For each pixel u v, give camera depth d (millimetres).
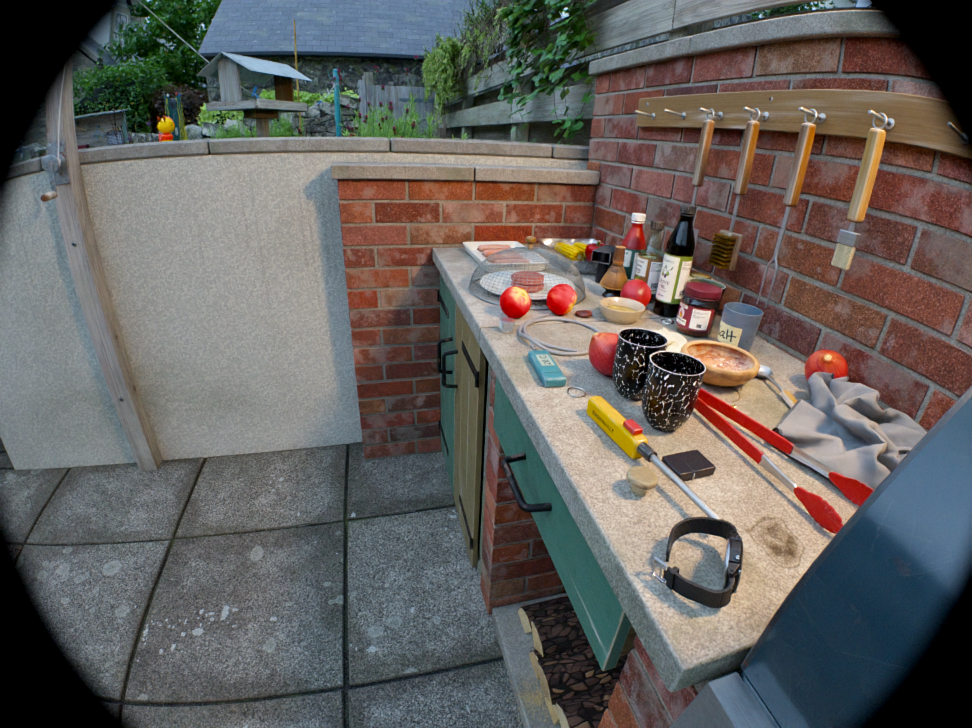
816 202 794
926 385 626
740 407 690
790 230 862
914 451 255
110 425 1690
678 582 382
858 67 661
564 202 1624
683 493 512
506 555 1185
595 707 928
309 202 1540
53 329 1471
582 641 1105
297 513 1616
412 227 1525
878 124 632
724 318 836
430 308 1672
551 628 1117
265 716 991
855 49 656
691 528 442
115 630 1119
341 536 1535
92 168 1297
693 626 361
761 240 936
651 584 400
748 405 697
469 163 1618
